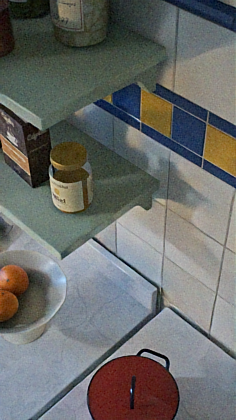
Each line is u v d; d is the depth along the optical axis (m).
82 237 1.076
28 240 1.608
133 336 1.356
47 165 1.151
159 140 1.099
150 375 1.167
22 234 1.623
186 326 1.368
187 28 0.898
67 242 1.067
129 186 1.161
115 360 1.196
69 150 1.049
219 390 1.260
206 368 1.296
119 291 1.488
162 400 1.132
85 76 0.903
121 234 1.404
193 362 1.306
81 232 1.082
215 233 1.130
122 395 1.138
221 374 1.285
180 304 1.381
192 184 1.099
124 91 1.095
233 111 0.923
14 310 1.305
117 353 1.325
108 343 1.388
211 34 0.870
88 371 1.360
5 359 1.365
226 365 1.299
